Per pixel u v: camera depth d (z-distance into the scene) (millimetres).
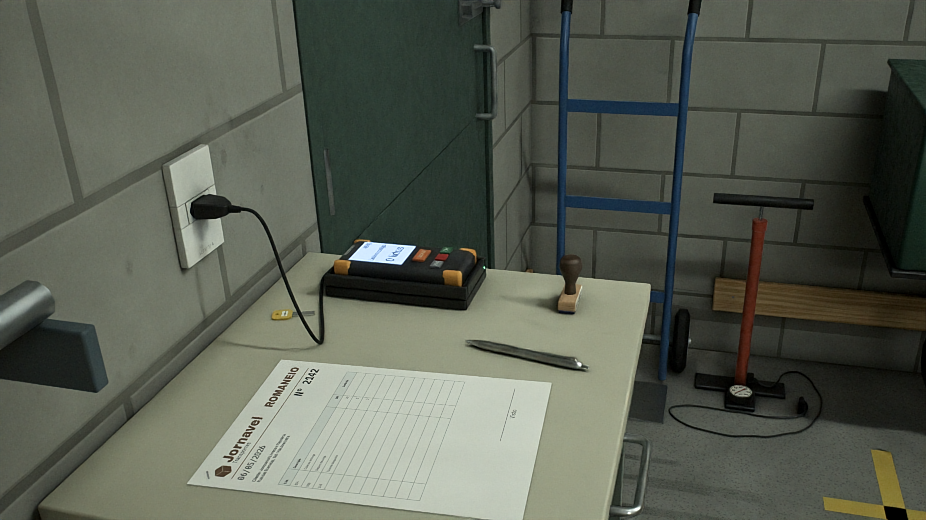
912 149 1900
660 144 2558
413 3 1554
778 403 2525
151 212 863
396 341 970
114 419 836
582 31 2480
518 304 1042
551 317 1010
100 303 802
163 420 843
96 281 793
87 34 753
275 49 1076
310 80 1168
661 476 2243
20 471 723
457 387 879
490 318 1012
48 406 748
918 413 2461
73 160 751
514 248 2576
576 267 1003
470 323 1003
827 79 2359
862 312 2587
